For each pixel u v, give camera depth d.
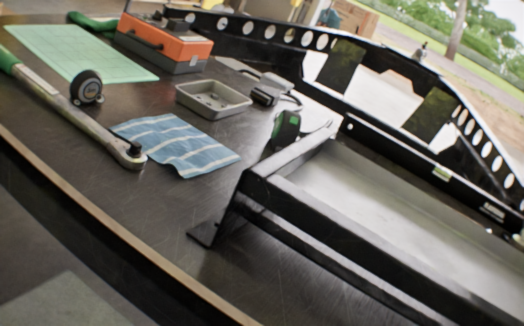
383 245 0.477
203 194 0.665
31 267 1.100
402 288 0.464
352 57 2.359
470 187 1.087
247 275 0.542
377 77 6.118
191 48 1.086
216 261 0.542
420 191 0.702
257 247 0.601
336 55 2.349
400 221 0.644
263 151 0.890
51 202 0.728
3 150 0.776
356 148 1.138
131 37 1.066
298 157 0.599
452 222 0.690
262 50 2.042
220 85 1.062
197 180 0.693
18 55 0.831
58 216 0.728
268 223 0.606
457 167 2.013
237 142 0.878
